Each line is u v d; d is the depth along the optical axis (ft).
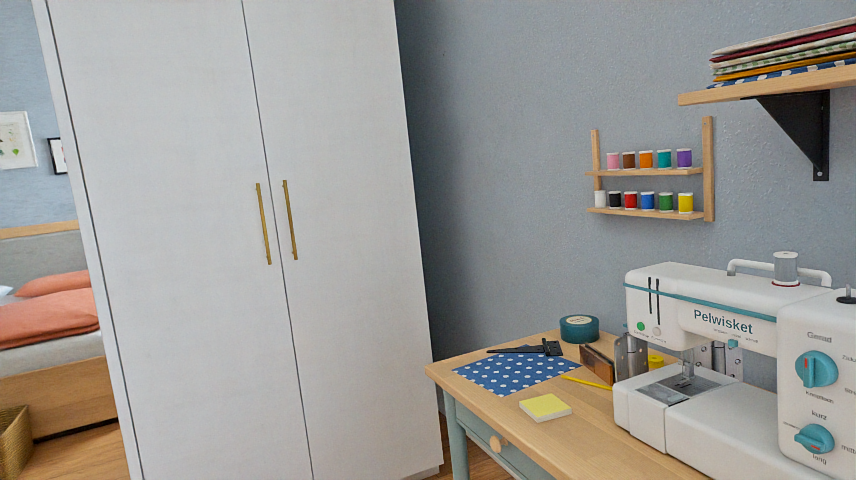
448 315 8.113
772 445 2.458
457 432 4.451
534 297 5.954
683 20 3.759
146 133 5.214
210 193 5.498
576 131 4.915
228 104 5.486
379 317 6.386
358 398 6.376
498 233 6.429
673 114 3.950
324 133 5.911
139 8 5.094
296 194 5.851
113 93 5.073
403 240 6.416
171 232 5.386
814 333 2.155
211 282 5.584
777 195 3.361
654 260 4.327
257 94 5.590
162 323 5.433
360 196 6.147
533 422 3.415
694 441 2.723
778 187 3.348
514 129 5.792
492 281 6.742
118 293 5.249
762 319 2.392
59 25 4.859
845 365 2.072
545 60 5.152
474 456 7.459
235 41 5.457
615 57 4.362
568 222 5.221
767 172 3.395
